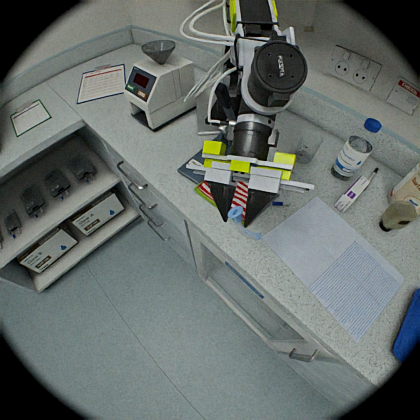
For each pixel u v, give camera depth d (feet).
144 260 4.616
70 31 3.098
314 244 1.646
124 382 3.386
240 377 3.455
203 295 4.225
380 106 1.875
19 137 2.433
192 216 1.792
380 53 1.570
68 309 4.033
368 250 1.609
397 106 1.725
